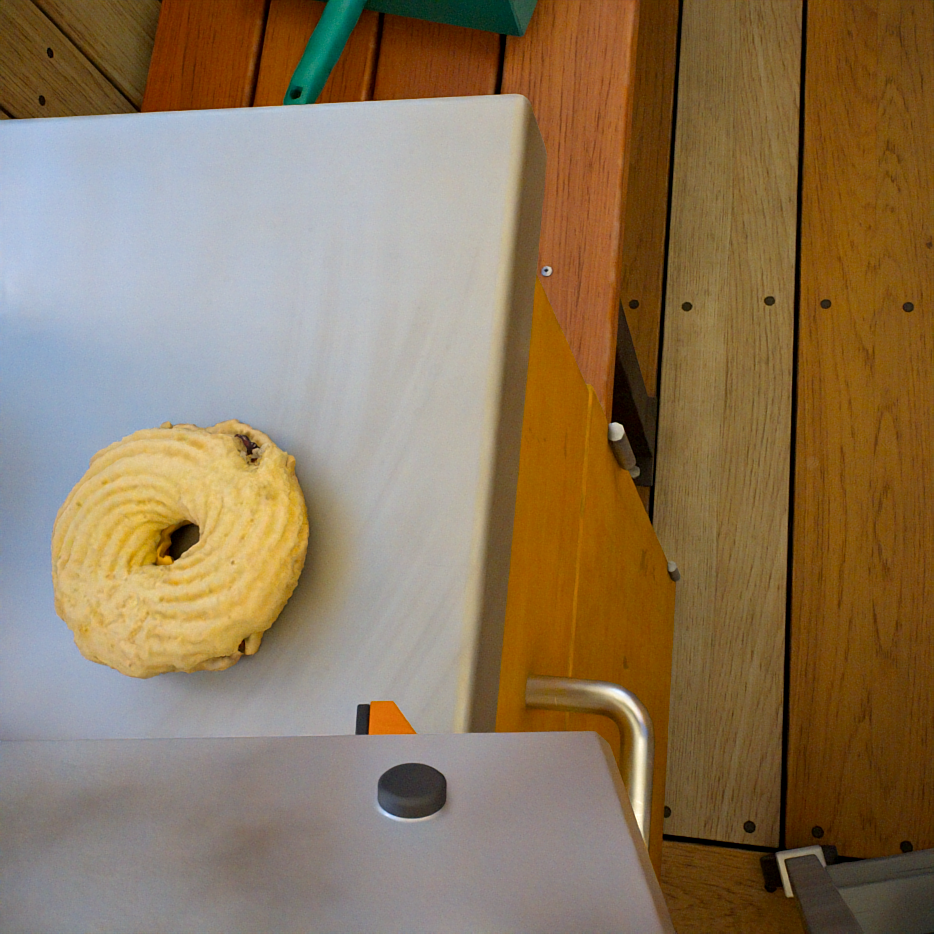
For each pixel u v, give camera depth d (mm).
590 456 462
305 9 852
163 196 281
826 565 1079
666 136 1245
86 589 236
